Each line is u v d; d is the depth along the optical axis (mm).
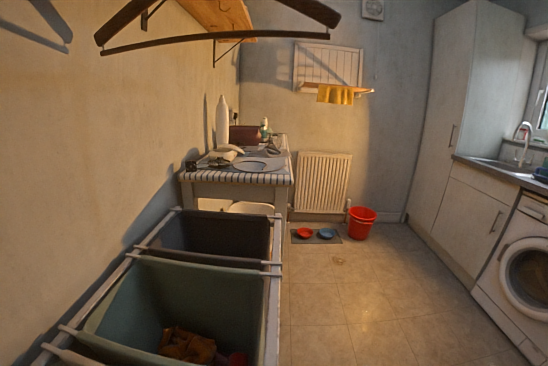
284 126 1818
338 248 1695
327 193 1923
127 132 443
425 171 1718
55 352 181
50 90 228
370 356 806
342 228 2000
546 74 942
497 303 841
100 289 311
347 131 1808
